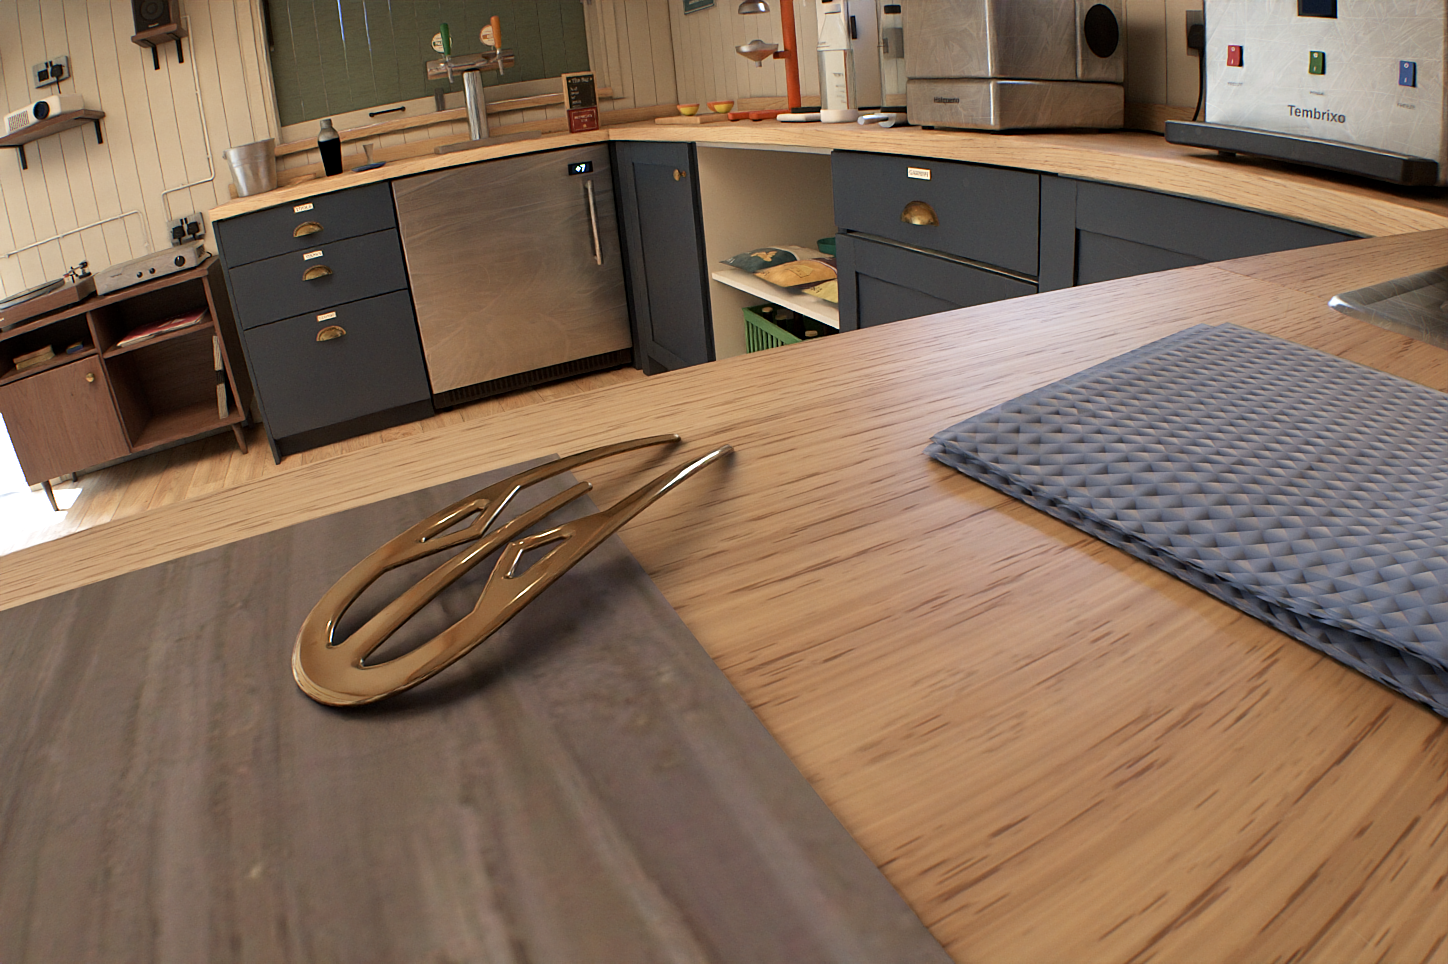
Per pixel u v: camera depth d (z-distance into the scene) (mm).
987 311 293
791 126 1699
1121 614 128
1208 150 1033
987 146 1142
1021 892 84
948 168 1268
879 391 228
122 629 146
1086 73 1221
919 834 95
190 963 78
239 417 2711
